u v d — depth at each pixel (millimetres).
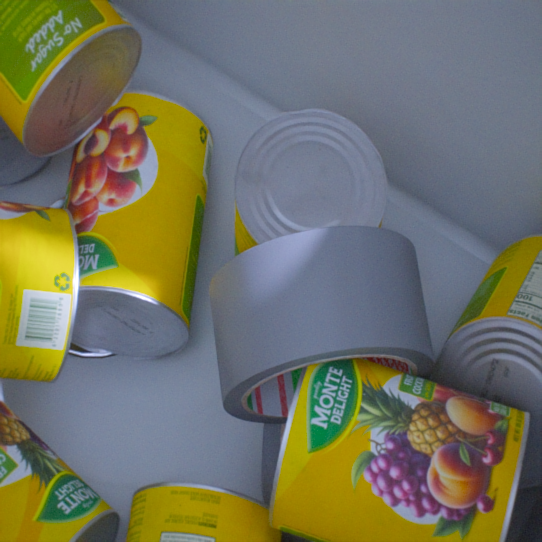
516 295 636
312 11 700
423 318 607
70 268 638
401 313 590
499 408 593
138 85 794
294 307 580
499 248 751
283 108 781
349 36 697
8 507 620
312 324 576
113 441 711
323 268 583
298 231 648
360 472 574
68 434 712
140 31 806
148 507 633
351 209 653
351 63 712
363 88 721
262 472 682
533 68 631
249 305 591
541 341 611
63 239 643
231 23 751
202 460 708
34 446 647
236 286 599
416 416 580
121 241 672
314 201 654
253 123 786
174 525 620
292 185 657
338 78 728
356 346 574
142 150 692
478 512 566
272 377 590
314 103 758
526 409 624
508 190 708
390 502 573
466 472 569
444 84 678
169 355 719
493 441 575
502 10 616
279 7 715
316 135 668
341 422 578
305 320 577
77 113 679
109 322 694
